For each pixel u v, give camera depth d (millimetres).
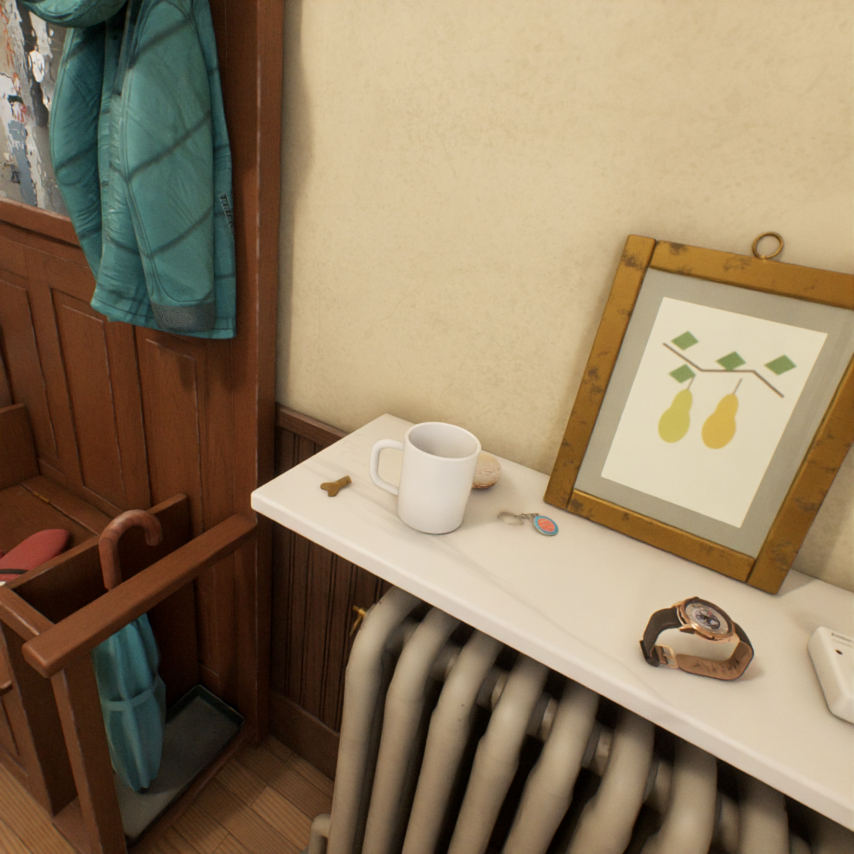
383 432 756
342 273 778
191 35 632
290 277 828
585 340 636
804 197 494
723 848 546
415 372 771
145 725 955
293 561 1044
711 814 519
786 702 433
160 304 727
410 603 708
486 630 478
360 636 661
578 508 627
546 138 585
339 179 729
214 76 682
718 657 466
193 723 1215
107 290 719
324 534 546
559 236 612
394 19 624
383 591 941
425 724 743
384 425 776
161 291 713
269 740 1296
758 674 455
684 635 483
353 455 687
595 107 553
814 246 502
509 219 633
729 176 516
